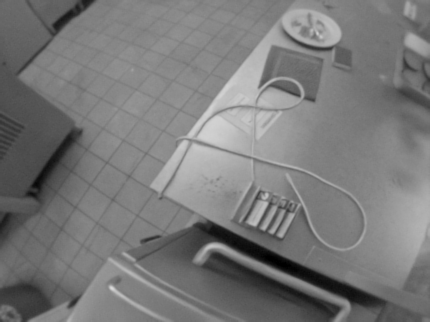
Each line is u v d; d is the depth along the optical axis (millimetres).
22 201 1224
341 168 547
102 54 1796
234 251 463
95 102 1647
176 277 325
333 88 618
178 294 264
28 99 989
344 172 544
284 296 527
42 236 1338
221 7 1970
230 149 554
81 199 1425
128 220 1390
